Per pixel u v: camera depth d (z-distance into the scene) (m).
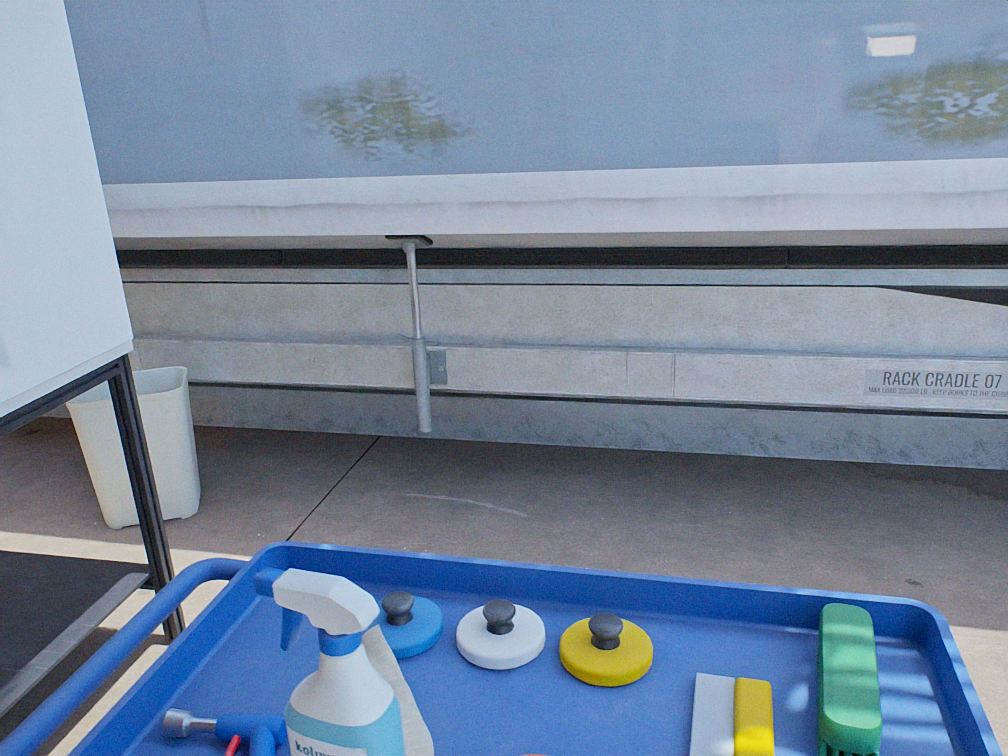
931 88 1.922
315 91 2.284
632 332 2.717
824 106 1.993
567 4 2.036
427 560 1.127
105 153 2.529
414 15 2.135
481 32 2.112
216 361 3.111
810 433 3.167
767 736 0.834
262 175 2.432
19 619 2.090
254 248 2.979
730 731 0.855
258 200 2.474
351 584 0.676
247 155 2.416
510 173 2.249
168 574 2.284
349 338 2.988
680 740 0.865
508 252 2.749
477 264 2.779
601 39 2.050
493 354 2.818
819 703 0.857
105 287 1.966
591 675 0.944
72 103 1.843
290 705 0.708
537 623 1.029
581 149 2.176
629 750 0.856
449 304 2.845
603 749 0.859
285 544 1.180
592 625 0.972
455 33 2.129
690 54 2.016
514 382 2.834
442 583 1.134
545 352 2.769
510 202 2.290
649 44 2.028
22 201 1.713
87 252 1.903
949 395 2.491
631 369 2.714
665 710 0.906
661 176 2.156
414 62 2.185
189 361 3.142
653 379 2.707
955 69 1.895
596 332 2.748
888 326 2.511
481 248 2.790
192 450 3.037
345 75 2.245
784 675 0.947
